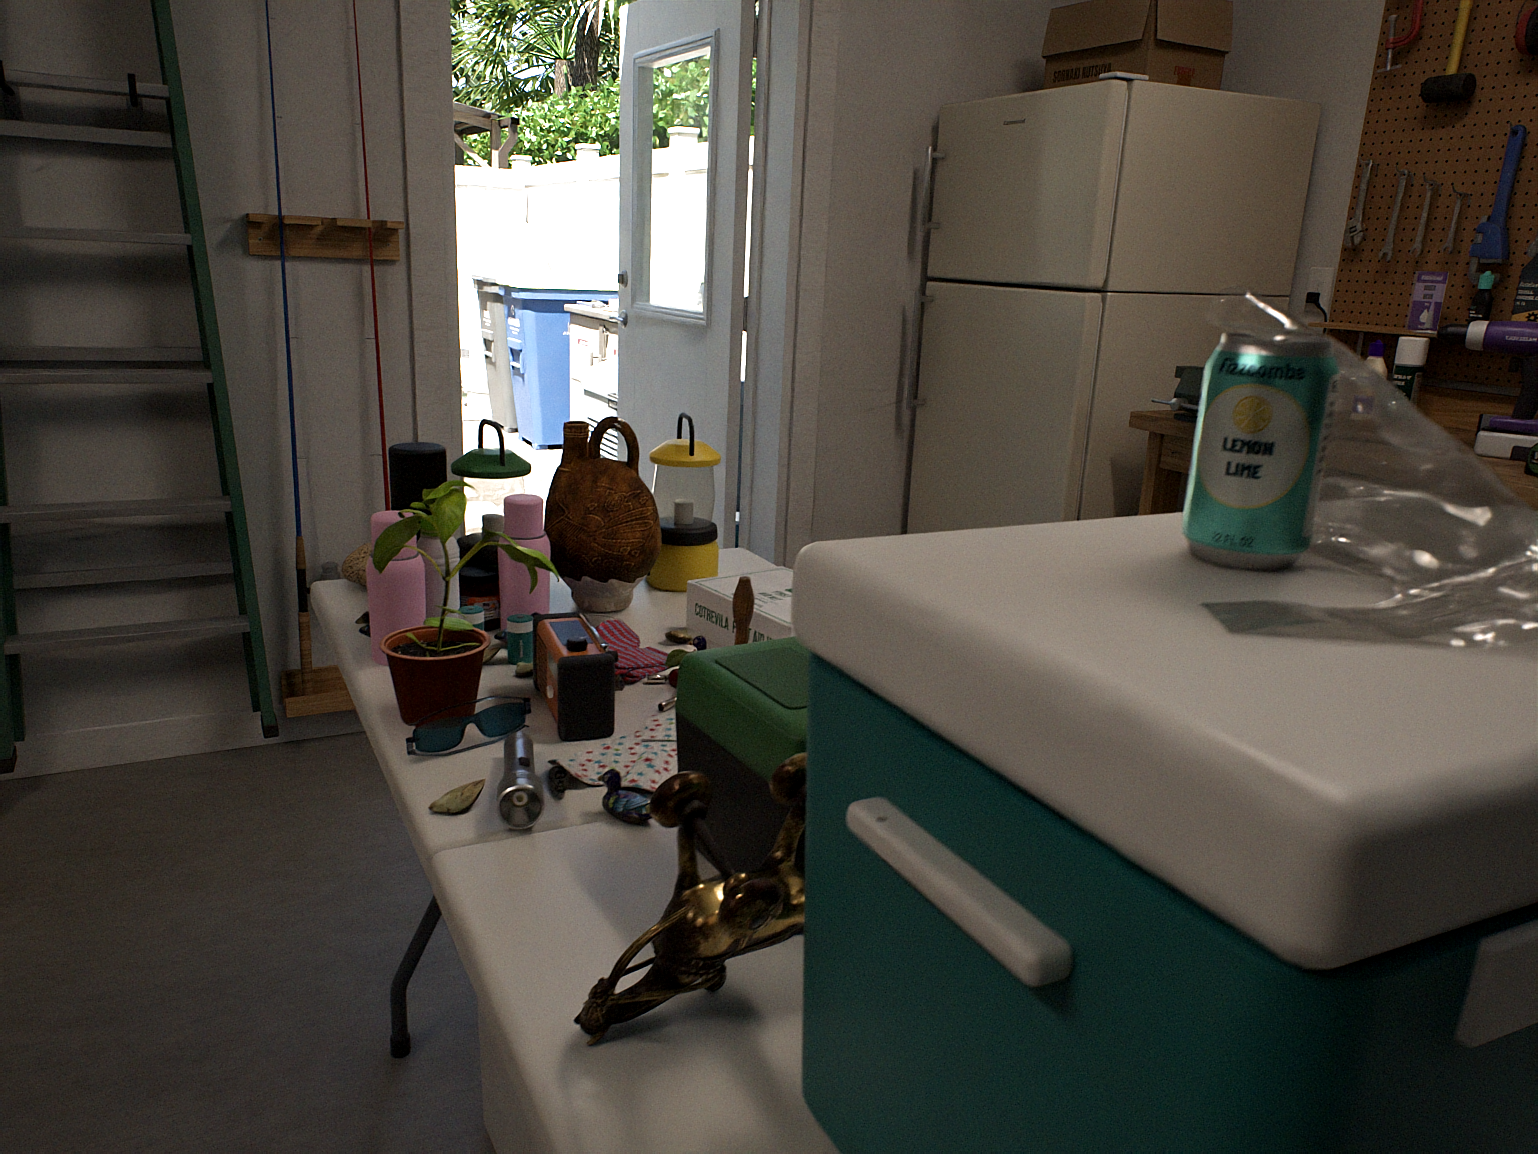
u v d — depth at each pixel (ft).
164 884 7.691
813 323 11.048
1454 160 9.084
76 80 7.716
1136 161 9.248
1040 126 9.706
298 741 9.902
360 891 7.700
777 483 11.387
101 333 8.561
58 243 8.307
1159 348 9.862
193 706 9.518
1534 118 8.550
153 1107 5.766
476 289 26.044
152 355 8.596
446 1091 5.945
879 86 10.775
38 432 8.549
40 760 9.082
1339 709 1.440
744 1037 2.675
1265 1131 1.339
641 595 5.990
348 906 7.524
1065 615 1.771
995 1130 1.783
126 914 7.345
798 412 11.225
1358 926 1.220
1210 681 1.516
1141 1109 1.483
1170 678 1.521
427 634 4.455
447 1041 6.310
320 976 6.813
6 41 7.893
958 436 11.065
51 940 7.055
